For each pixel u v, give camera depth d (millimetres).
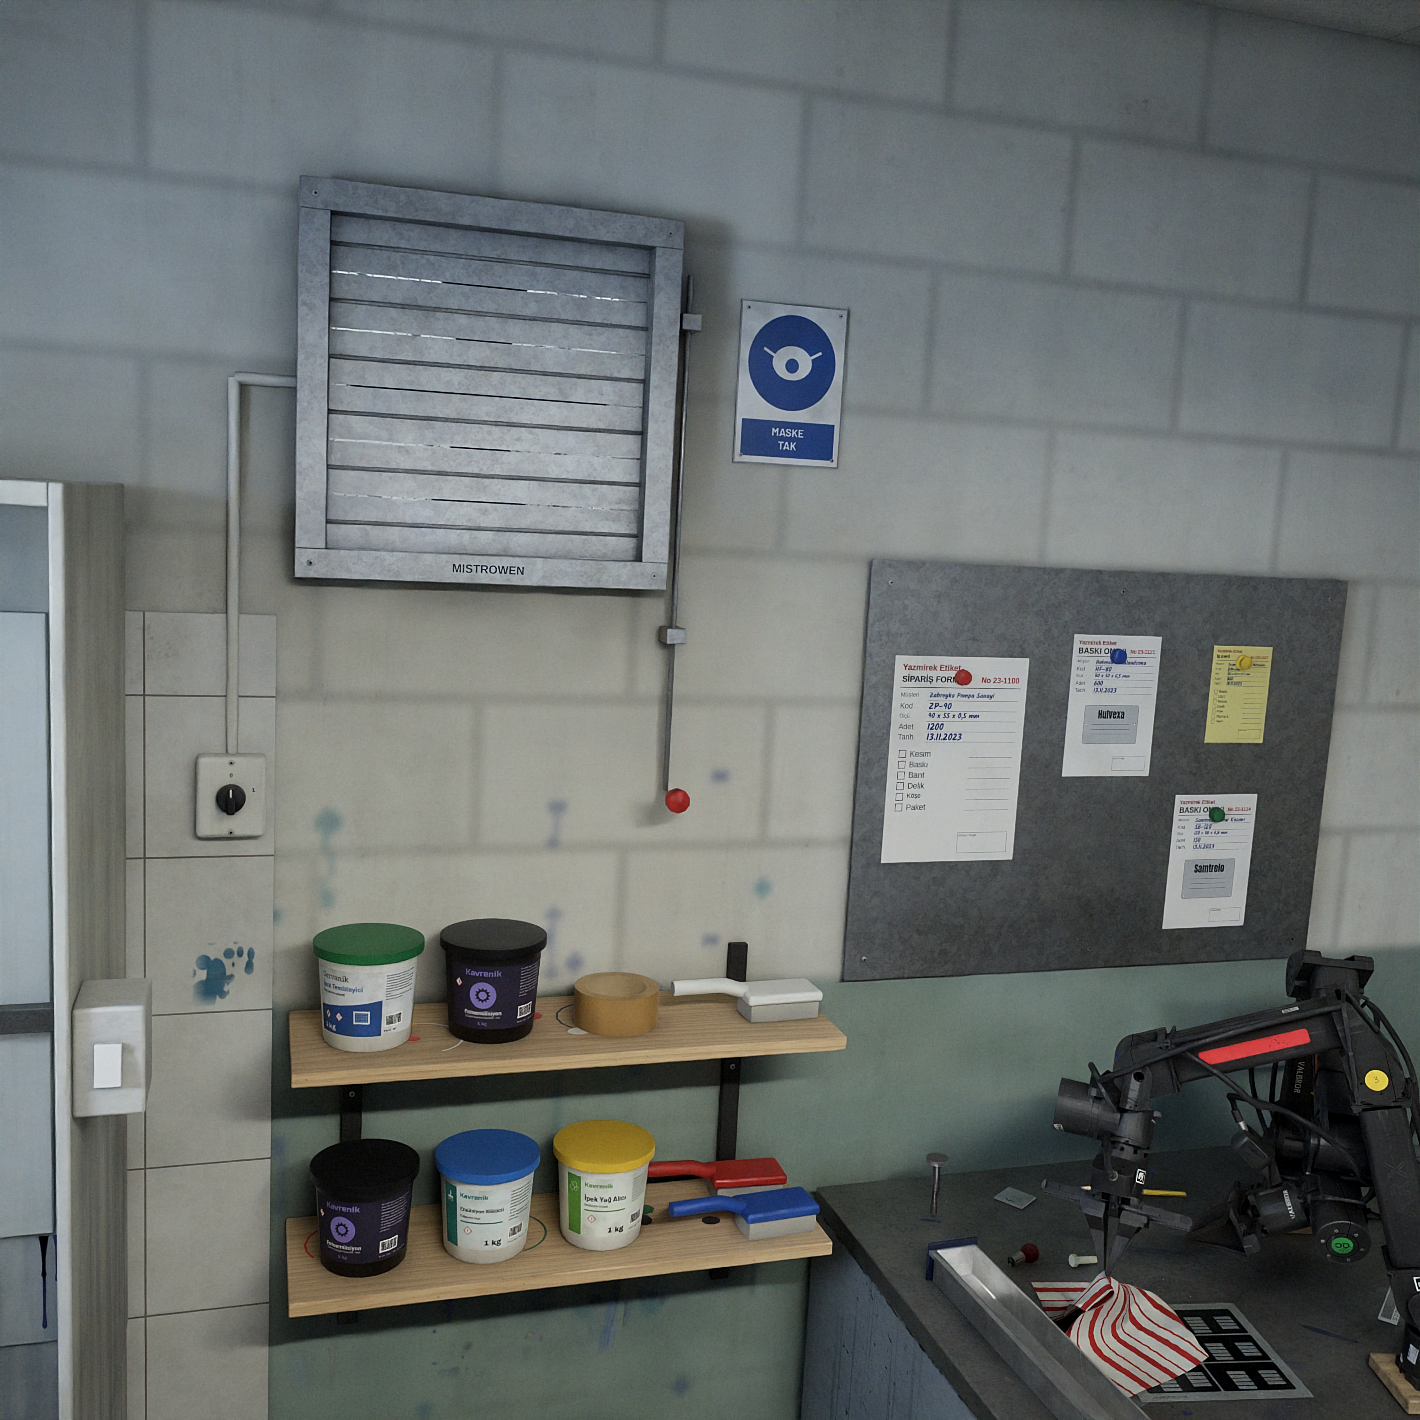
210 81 1618
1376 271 2129
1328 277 2105
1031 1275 1823
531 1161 1753
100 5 1574
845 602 1949
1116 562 2068
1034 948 2107
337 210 1633
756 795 1952
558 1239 1810
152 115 1605
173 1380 1823
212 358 1662
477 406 1737
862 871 2002
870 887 2010
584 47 1736
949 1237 1909
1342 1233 1648
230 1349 1839
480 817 1840
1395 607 2232
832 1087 2056
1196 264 2035
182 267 1638
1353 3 1943
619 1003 1752
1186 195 2014
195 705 1708
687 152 1793
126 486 1654
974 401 1963
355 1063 1634
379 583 1757
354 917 1810
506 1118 1912
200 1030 1767
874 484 1936
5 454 1611
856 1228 1920
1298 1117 1610
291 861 1776
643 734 1890
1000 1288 1750
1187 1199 2055
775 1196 1876
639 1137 1836
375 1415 1919
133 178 1609
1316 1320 1754
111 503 1504
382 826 1803
